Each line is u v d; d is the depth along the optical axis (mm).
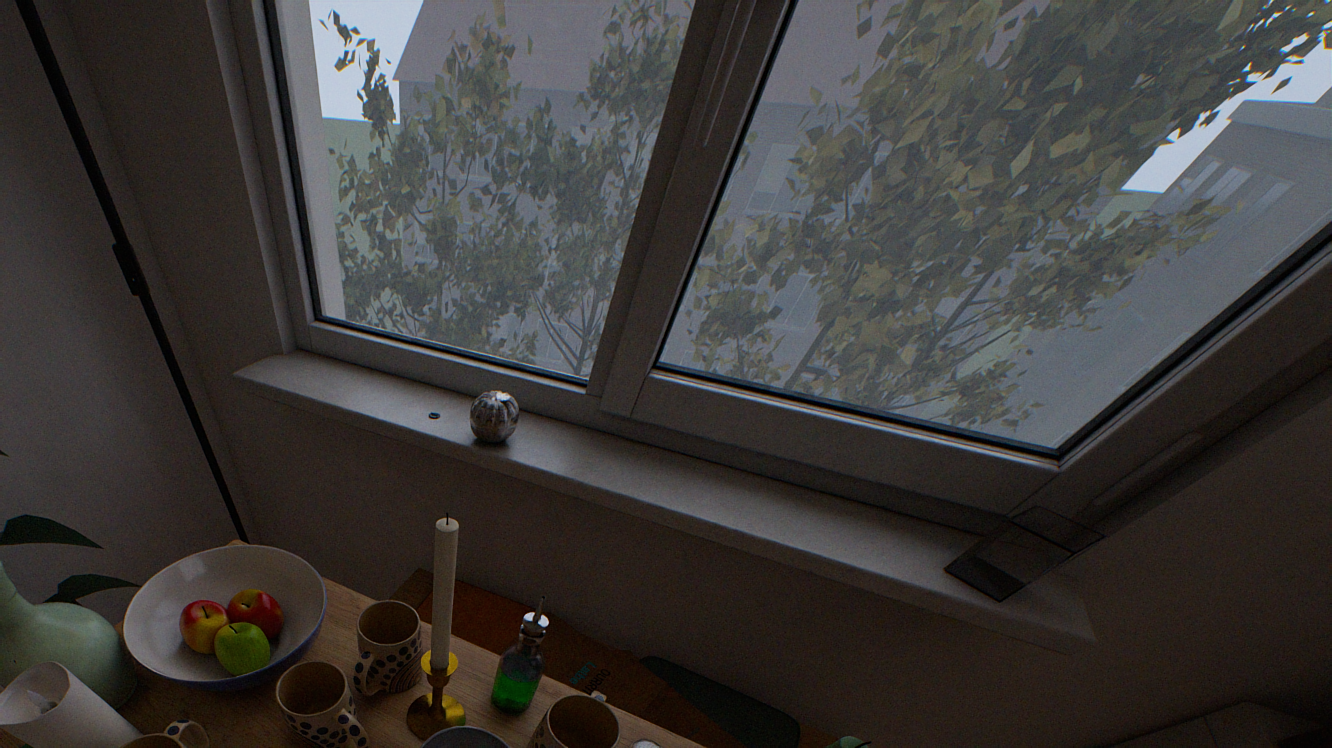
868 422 607
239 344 996
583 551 935
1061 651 547
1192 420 470
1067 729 721
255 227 793
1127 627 597
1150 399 478
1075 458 533
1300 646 533
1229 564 515
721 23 443
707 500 674
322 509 1266
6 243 756
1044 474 550
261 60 656
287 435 1125
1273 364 426
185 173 787
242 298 909
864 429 602
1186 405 466
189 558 595
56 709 394
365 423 821
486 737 410
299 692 529
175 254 913
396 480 1052
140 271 730
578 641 1007
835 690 876
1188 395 461
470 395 857
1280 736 550
